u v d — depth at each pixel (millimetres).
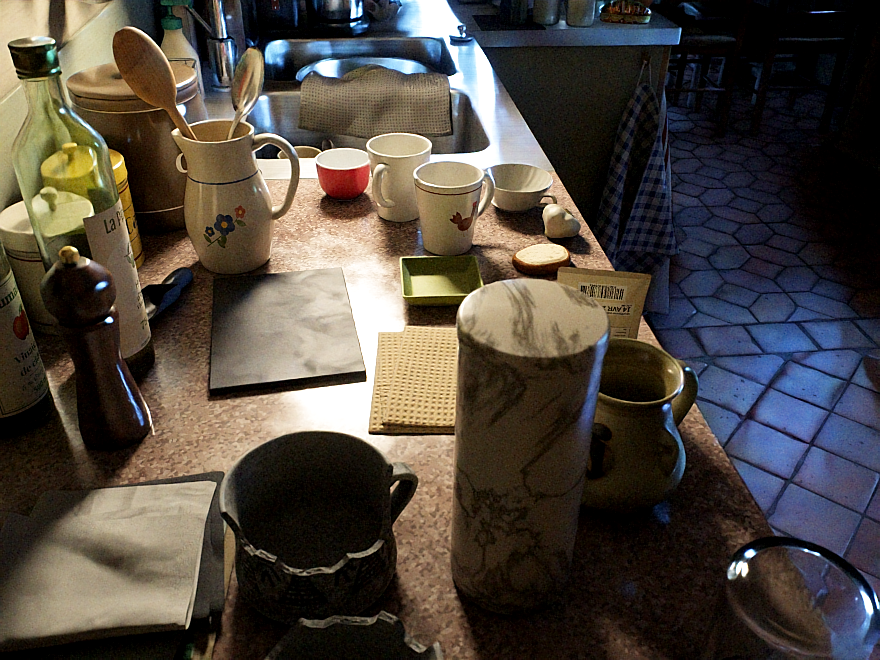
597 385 431
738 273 2680
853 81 4219
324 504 572
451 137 1503
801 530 1724
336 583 478
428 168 916
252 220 842
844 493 1820
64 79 979
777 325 2412
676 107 4171
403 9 2030
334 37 1775
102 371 605
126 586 505
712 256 2780
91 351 590
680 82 4103
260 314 795
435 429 661
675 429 570
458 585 524
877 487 1842
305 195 1056
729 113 4101
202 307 818
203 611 493
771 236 2924
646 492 551
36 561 519
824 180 3372
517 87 1951
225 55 1400
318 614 485
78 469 617
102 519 557
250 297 822
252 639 494
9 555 516
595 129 2035
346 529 562
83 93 863
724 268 2708
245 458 518
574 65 1937
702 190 3261
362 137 1487
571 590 529
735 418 2039
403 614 511
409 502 593
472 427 440
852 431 2004
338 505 571
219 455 633
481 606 513
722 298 2541
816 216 3071
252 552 474
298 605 481
